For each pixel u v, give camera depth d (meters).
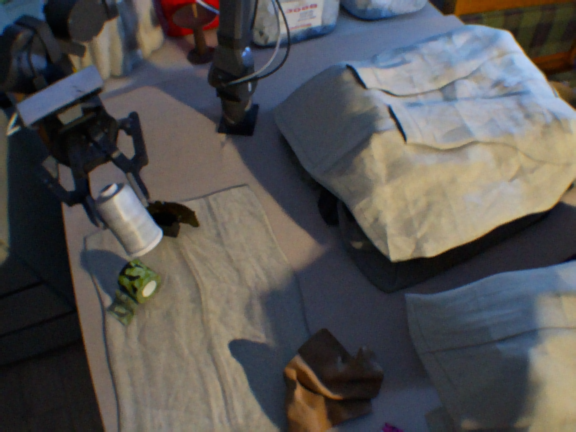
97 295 0.715
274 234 0.785
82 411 1.348
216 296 0.720
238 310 0.707
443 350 0.562
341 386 0.626
